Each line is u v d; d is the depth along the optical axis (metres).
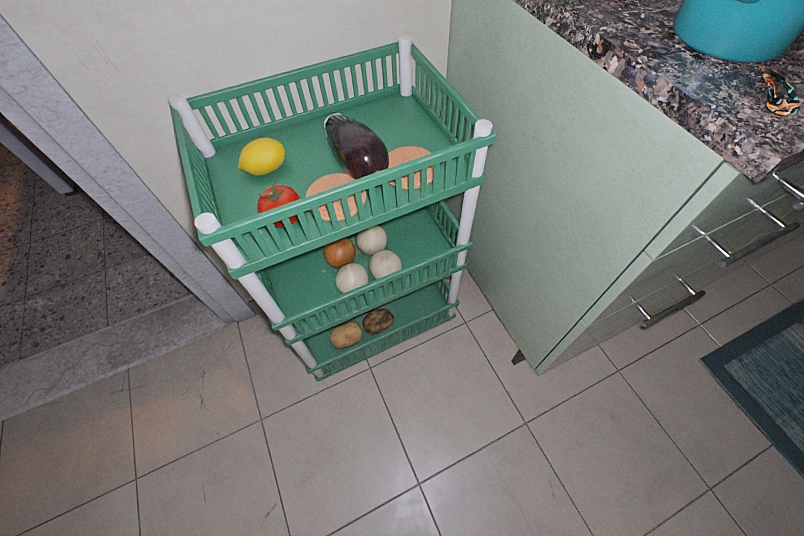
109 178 0.677
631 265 0.556
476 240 1.032
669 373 1.108
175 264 0.913
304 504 0.945
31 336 1.194
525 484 0.962
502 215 0.848
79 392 1.099
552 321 0.821
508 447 1.008
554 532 0.908
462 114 0.619
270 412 1.063
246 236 0.587
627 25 0.471
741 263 1.088
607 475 0.970
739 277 1.277
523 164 0.703
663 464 0.982
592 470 0.977
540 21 0.538
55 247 1.379
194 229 0.863
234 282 1.067
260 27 0.612
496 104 0.710
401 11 0.693
